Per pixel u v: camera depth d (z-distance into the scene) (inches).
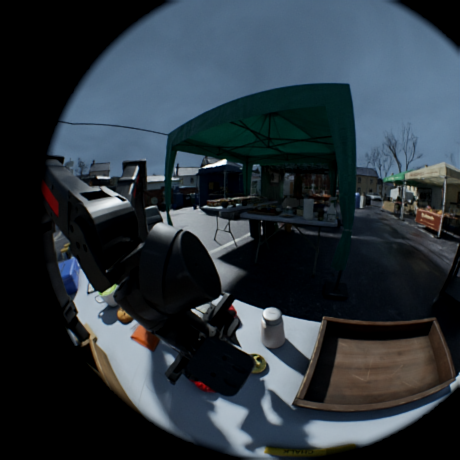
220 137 109.52
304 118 85.23
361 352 6.99
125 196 6.22
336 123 40.88
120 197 3.00
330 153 149.73
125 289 2.22
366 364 5.60
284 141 138.29
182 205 295.09
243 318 12.03
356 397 2.82
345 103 37.52
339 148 42.71
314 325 11.37
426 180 176.21
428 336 5.01
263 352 8.21
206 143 111.66
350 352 7.31
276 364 7.06
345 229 47.50
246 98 48.90
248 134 124.42
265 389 4.62
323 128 90.40
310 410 2.64
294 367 6.76
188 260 3.05
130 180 7.59
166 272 2.56
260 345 8.94
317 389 4.38
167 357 4.80
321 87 38.65
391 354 5.55
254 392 4.24
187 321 3.73
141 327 6.05
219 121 54.90
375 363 5.36
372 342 7.68
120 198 3.00
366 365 5.50
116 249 2.18
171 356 5.12
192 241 3.92
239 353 2.84
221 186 330.06
